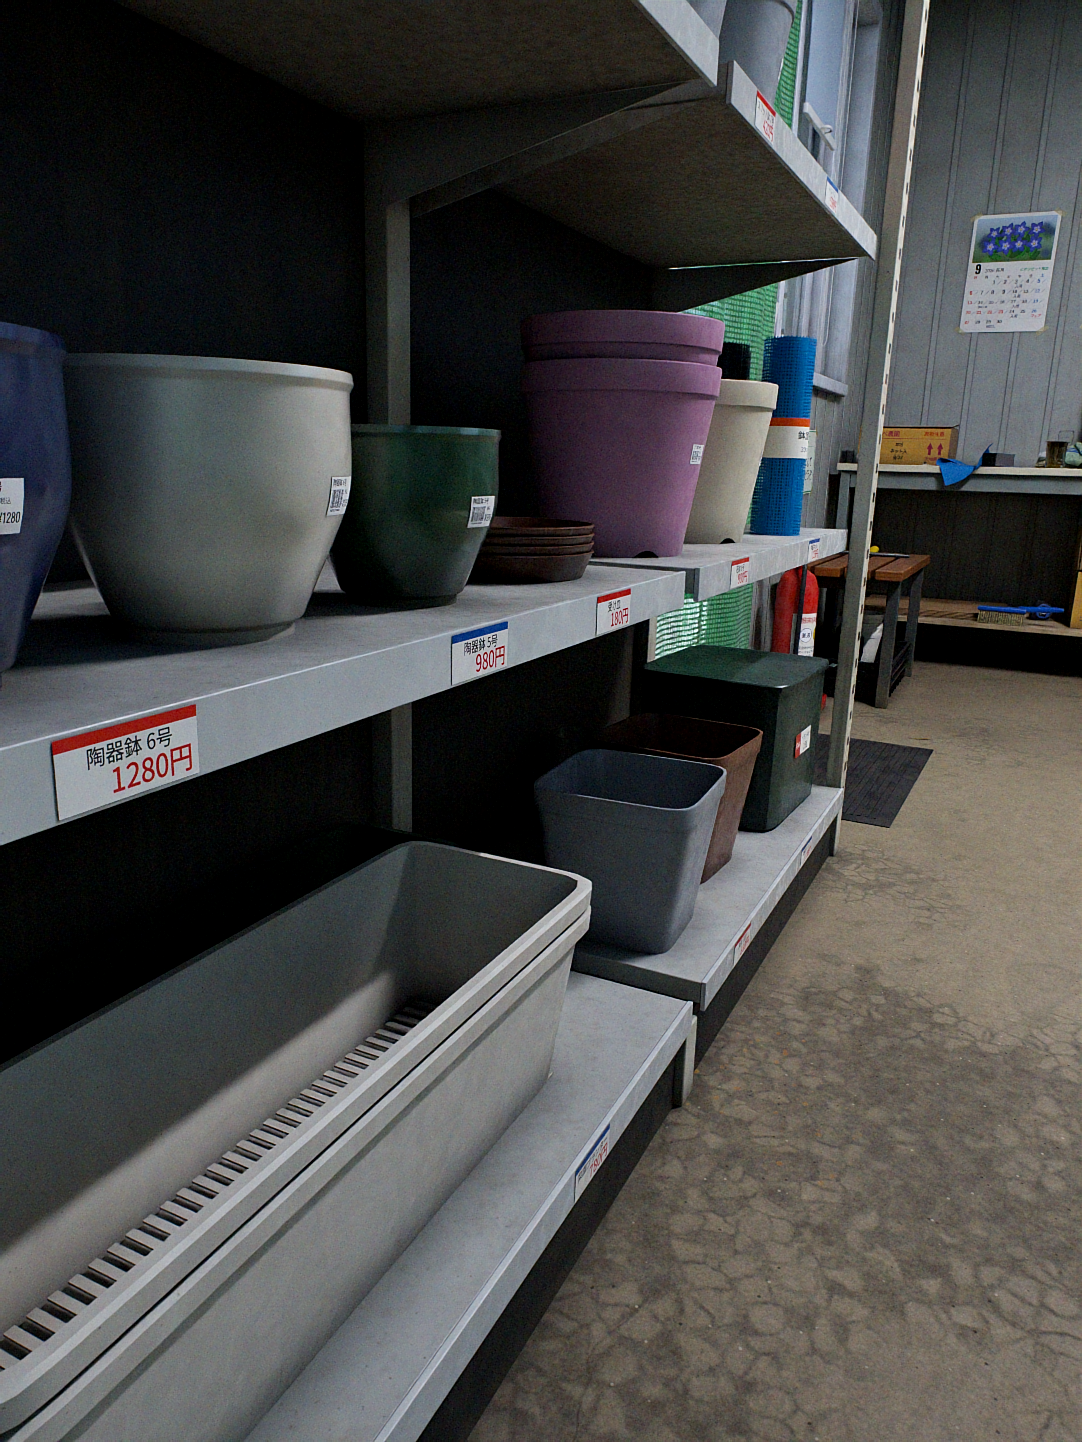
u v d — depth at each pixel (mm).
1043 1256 989
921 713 3159
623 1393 832
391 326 1159
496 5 810
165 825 993
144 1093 754
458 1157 835
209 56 919
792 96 2531
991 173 3918
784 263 1790
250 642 604
